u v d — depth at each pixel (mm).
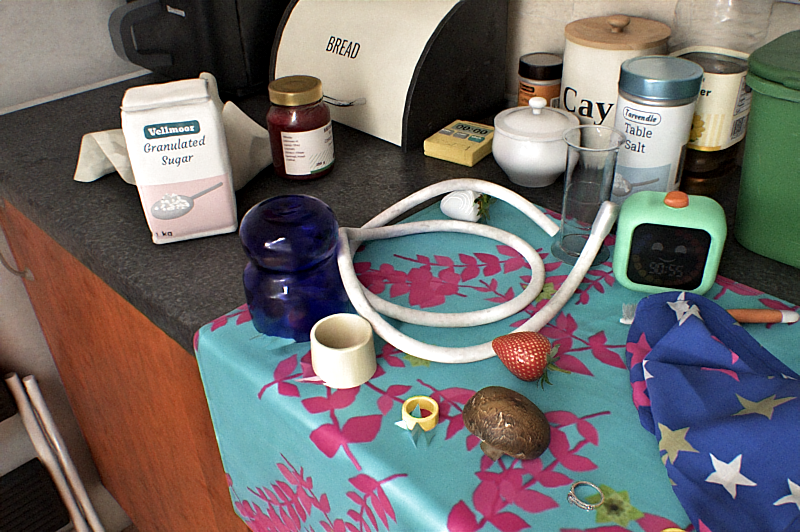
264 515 656
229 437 635
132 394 945
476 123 899
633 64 668
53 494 1254
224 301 633
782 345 556
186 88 672
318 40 958
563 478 457
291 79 807
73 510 1301
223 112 798
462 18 858
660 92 633
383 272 661
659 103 640
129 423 1029
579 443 481
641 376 521
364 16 922
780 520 418
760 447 448
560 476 458
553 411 506
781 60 583
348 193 796
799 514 413
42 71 1066
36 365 1236
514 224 725
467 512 436
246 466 635
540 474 460
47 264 986
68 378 1220
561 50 931
